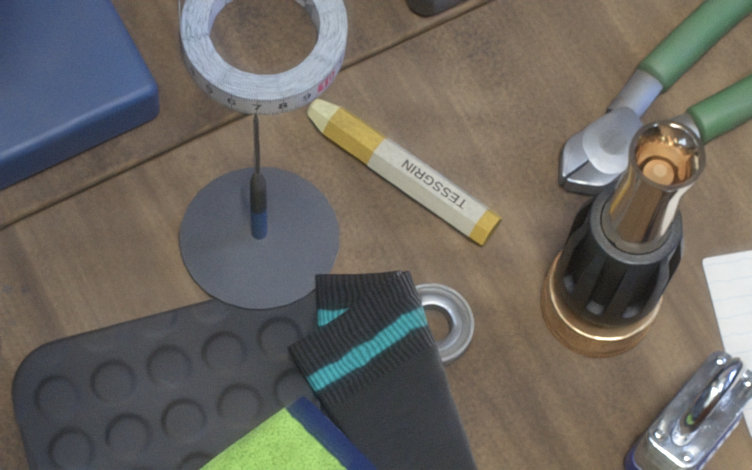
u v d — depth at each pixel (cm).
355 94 83.3
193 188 81.7
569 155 81.3
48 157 80.3
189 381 78.5
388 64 83.8
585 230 73.0
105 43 80.4
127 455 77.5
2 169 79.2
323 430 76.4
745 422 79.1
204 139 82.4
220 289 79.6
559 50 84.2
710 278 80.9
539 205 81.9
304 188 81.5
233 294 79.5
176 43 83.8
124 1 84.4
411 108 83.1
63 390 78.2
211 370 78.7
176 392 78.3
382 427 77.1
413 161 81.0
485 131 82.9
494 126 83.0
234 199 81.1
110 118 79.9
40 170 81.0
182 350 78.9
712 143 83.0
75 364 78.6
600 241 72.5
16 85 79.7
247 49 83.8
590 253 73.5
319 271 79.9
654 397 79.3
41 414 77.9
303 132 82.7
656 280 73.4
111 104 79.6
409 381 77.3
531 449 78.5
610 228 71.9
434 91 83.4
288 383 78.6
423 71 83.7
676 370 79.7
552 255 81.2
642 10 84.9
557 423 78.8
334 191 81.8
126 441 77.6
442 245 81.2
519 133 82.9
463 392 79.2
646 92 82.3
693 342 80.1
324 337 78.1
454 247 81.2
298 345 78.0
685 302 80.6
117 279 80.3
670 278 75.6
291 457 76.3
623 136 81.5
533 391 79.3
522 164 82.4
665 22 84.7
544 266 81.0
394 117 83.0
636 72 82.8
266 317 79.4
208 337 79.1
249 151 82.3
